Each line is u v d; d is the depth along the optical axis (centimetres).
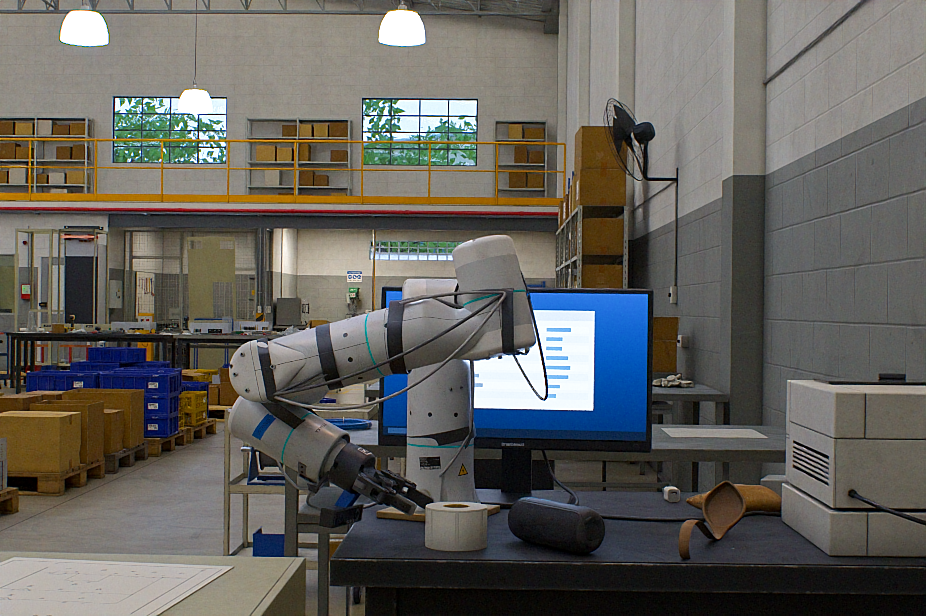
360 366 210.2
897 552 211.6
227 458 561.0
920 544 211.6
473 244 207.5
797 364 555.9
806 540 226.6
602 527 211.8
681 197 911.4
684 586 205.4
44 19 2799.4
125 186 2796.6
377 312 211.8
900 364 414.1
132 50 2795.4
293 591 169.0
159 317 2776.0
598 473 1016.3
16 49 2800.9
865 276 454.9
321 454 220.8
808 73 541.7
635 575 205.6
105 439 974.8
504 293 205.5
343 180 2786.4
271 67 2789.0
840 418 212.3
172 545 689.1
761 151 627.8
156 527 743.9
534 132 2736.8
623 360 263.0
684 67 903.3
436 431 244.1
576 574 205.8
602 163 1105.7
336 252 2787.2
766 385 618.9
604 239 1102.0
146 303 2658.8
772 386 605.5
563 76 2426.3
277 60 2788.7
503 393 265.5
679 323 913.9
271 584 161.7
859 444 212.2
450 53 2780.7
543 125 2776.9
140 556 178.3
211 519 774.7
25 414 876.4
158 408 1097.3
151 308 2698.2
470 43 2779.7
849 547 211.8
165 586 158.8
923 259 392.9
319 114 2787.1
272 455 225.5
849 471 212.3
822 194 516.5
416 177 2783.0
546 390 223.5
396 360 208.9
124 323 1741.9
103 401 953.5
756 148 627.9
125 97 2804.2
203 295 2160.8
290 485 378.8
